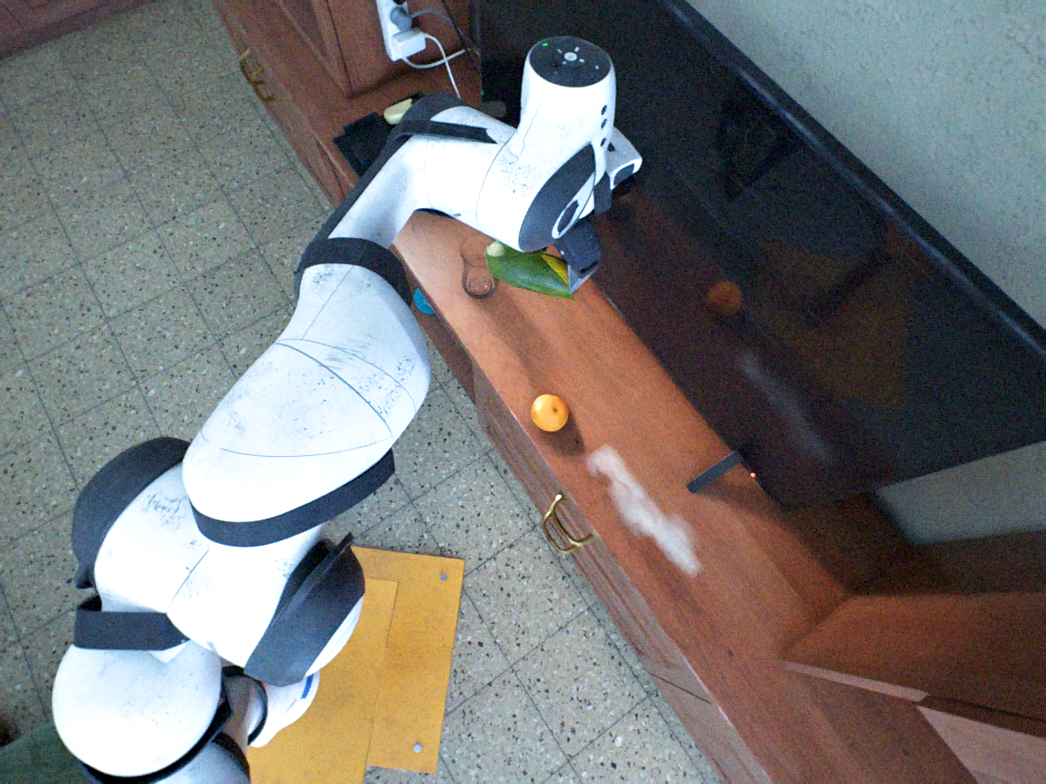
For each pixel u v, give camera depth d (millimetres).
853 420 713
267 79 1551
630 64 716
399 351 387
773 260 685
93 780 450
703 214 749
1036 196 618
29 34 2118
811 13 719
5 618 1456
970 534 950
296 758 876
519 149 477
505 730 1396
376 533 1554
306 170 1983
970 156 652
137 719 375
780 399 819
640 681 1442
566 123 473
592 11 724
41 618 1458
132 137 2015
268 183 1959
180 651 402
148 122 2041
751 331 793
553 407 1057
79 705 367
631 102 753
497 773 1363
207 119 2053
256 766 871
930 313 546
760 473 977
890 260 552
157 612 386
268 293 1808
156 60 2148
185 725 416
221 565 377
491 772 1364
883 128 719
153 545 377
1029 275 665
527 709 1413
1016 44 565
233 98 2091
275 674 385
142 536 379
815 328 685
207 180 1957
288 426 345
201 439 349
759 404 870
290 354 366
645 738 1397
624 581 1042
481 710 1410
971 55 601
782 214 636
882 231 543
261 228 1894
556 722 1405
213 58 2159
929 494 981
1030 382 499
